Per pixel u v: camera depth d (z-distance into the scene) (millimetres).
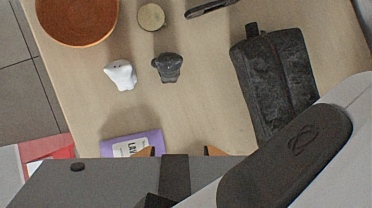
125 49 666
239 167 88
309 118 83
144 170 172
